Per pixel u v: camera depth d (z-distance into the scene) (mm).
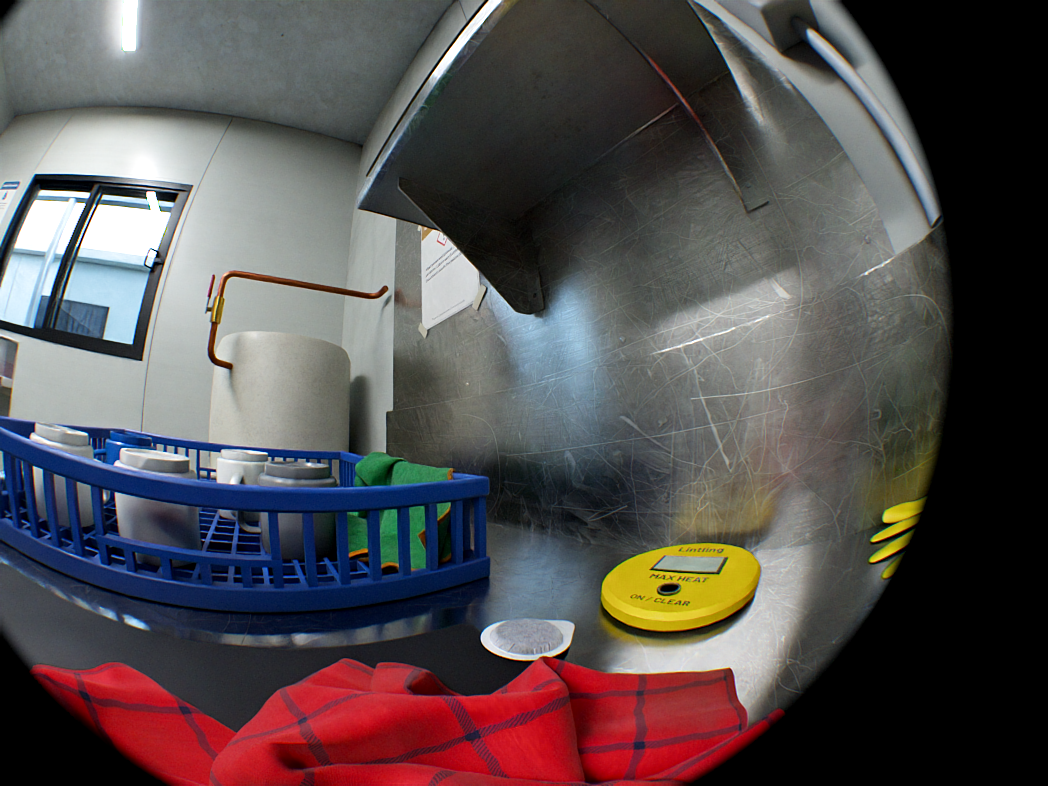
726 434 191
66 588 62
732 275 216
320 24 1024
